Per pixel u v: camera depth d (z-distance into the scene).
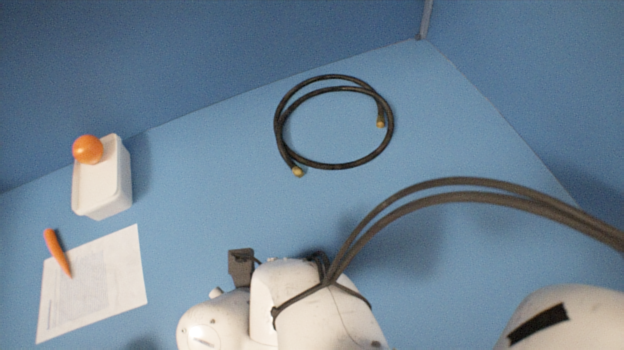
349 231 0.670
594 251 0.583
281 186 0.743
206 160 0.803
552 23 0.550
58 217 0.739
